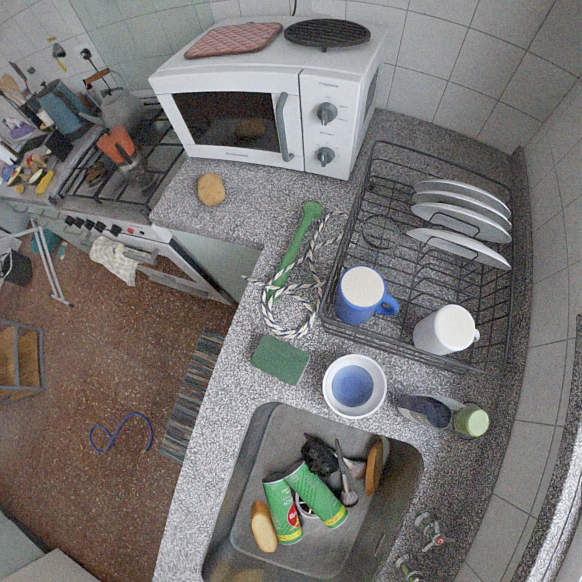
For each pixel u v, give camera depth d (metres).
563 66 0.293
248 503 0.611
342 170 0.522
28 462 1.281
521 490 0.317
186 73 0.342
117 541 1.179
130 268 0.838
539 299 0.426
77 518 1.204
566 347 0.327
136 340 1.441
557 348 0.348
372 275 0.392
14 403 1.376
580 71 0.281
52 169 0.645
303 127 0.433
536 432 0.339
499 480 0.378
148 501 1.242
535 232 0.472
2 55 0.453
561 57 0.280
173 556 0.411
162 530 1.204
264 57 0.337
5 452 1.294
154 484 1.265
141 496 1.248
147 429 1.332
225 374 0.487
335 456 0.609
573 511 0.213
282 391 0.478
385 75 0.521
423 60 0.442
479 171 0.574
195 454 0.458
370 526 0.542
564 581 0.181
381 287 0.387
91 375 1.405
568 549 0.202
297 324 0.502
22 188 0.639
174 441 1.306
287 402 0.474
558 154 0.391
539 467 0.302
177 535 0.422
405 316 0.478
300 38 0.330
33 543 1.053
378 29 0.364
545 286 0.414
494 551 0.303
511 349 0.457
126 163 0.550
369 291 0.387
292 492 0.615
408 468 0.503
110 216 0.622
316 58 0.330
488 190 0.560
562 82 0.325
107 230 0.751
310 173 0.577
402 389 0.471
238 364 0.491
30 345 1.400
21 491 1.230
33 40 0.426
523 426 0.375
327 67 0.322
